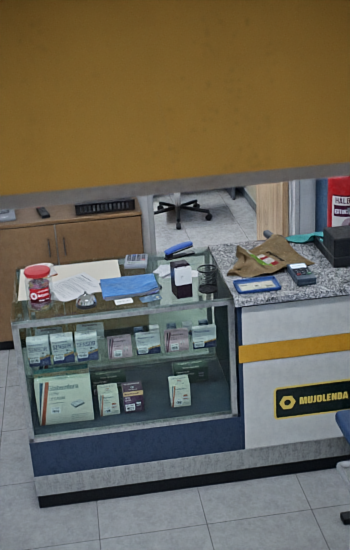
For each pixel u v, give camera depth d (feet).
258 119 2.097
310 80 2.077
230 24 1.996
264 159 2.140
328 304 11.037
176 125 2.074
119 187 2.333
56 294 11.214
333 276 11.239
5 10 1.913
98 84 2.007
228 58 2.027
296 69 2.061
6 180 2.067
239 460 11.811
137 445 11.483
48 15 1.930
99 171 2.092
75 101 2.016
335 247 11.383
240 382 11.319
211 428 11.545
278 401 11.523
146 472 11.668
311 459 11.983
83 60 1.981
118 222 15.513
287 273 11.425
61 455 11.373
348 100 2.111
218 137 2.101
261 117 2.096
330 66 2.070
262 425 11.645
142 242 15.736
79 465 11.477
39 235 15.396
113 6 1.942
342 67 2.075
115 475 11.614
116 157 2.084
